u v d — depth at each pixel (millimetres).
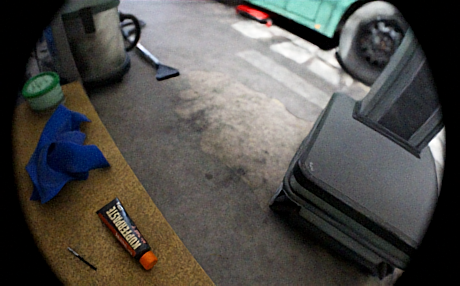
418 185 409
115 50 729
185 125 753
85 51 632
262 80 1079
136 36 917
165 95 855
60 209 331
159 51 1123
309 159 405
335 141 458
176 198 555
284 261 486
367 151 455
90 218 335
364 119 531
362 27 1155
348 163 417
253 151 723
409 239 311
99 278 275
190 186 587
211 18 1704
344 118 532
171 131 721
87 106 520
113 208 349
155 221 355
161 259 315
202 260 460
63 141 349
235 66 1137
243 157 697
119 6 1660
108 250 307
